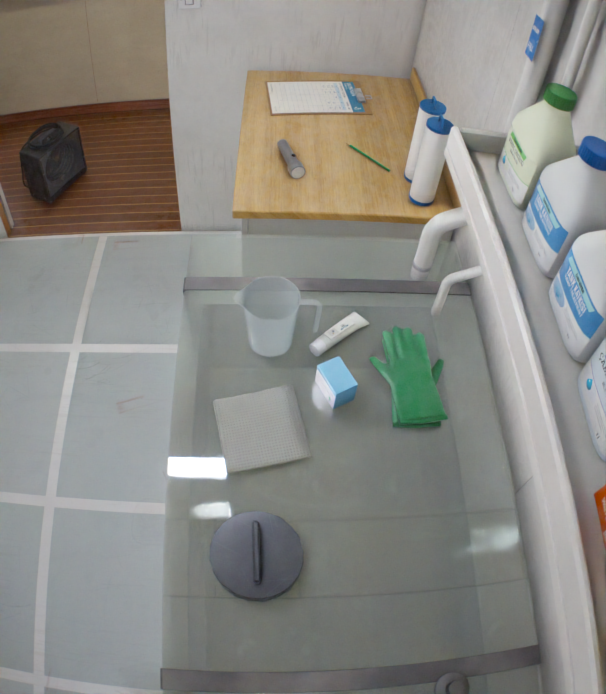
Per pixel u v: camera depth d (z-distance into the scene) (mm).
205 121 2099
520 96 979
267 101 1751
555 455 526
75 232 2531
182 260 2479
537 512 1035
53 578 1654
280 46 1850
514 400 1173
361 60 1916
